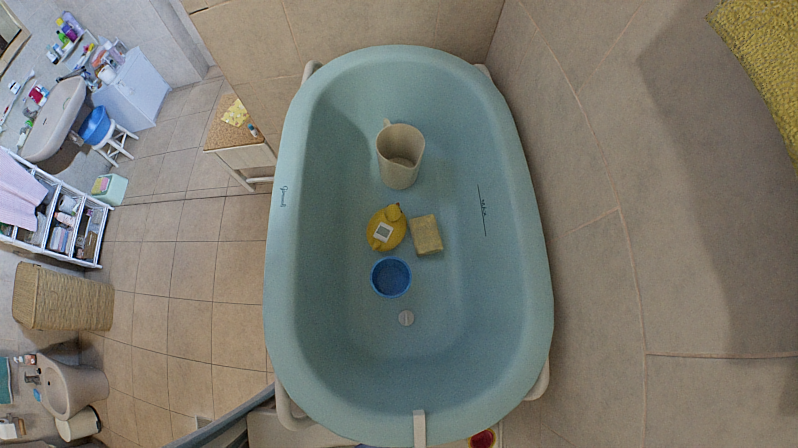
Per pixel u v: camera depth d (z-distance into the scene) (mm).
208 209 1331
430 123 650
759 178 85
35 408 459
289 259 375
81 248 1155
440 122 631
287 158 430
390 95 603
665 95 168
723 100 107
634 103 211
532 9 367
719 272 124
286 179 417
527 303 361
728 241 116
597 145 286
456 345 509
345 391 339
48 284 658
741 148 99
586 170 313
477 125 520
